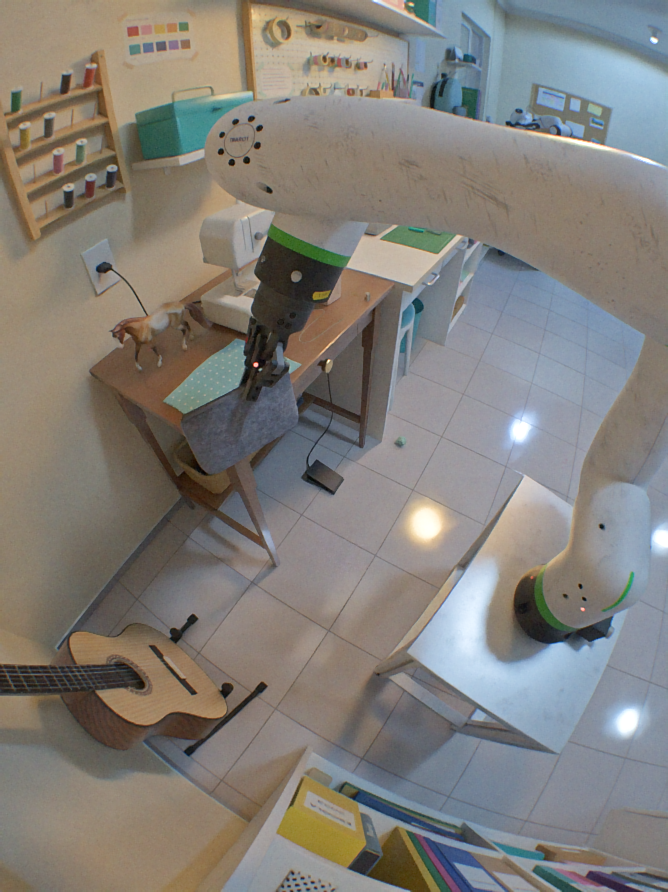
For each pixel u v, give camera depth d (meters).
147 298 0.888
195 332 0.867
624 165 0.126
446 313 1.842
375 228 1.189
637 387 0.385
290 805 0.421
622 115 1.981
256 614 1.168
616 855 0.402
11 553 0.760
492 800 0.743
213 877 0.251
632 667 0.940
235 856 0.255
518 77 2.322
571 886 0.239
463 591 0.610
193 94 0.628
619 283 0.163
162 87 0.550
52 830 0.252
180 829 0.504
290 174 0.215
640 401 0.384
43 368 0.699
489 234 0.202
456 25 1.296
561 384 1.826
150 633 0.916
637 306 0.166
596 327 2.210
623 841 0.433
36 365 0.678
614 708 0.861
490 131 0.161
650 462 0.410
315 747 0.901
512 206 0.173
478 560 0.644
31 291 0.589
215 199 0.904
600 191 0.137
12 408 0.658
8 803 0.234
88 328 0.768
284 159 0.207
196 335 0.859
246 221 0.669
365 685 1.022
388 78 1.117
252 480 0.825
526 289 2.468
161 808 0.549
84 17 0.269
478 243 1.757
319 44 0.771
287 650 1.095
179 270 0.935
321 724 0.947
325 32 0.709
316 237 0.354
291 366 0.776
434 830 0.605
